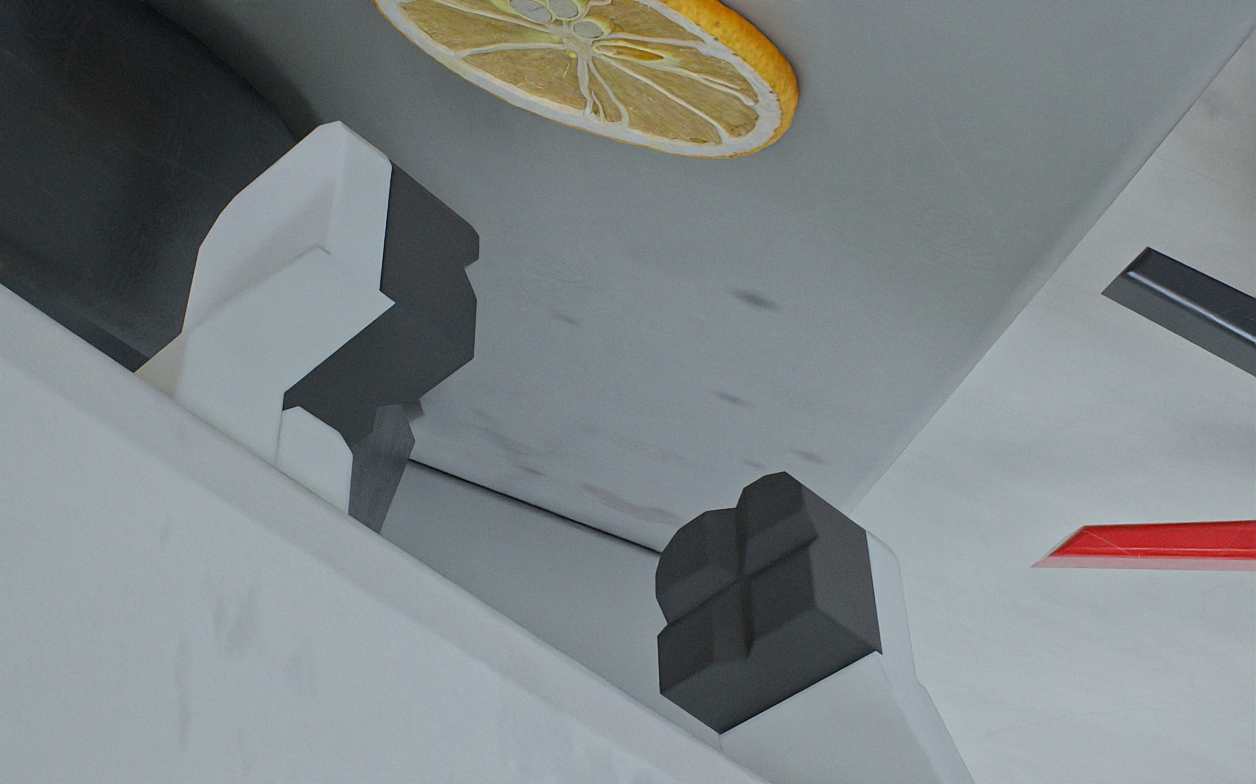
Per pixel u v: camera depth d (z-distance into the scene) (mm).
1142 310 479
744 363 319
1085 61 176
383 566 111
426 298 145
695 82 209
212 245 155
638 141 229
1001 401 562
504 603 527
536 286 320
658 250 278
